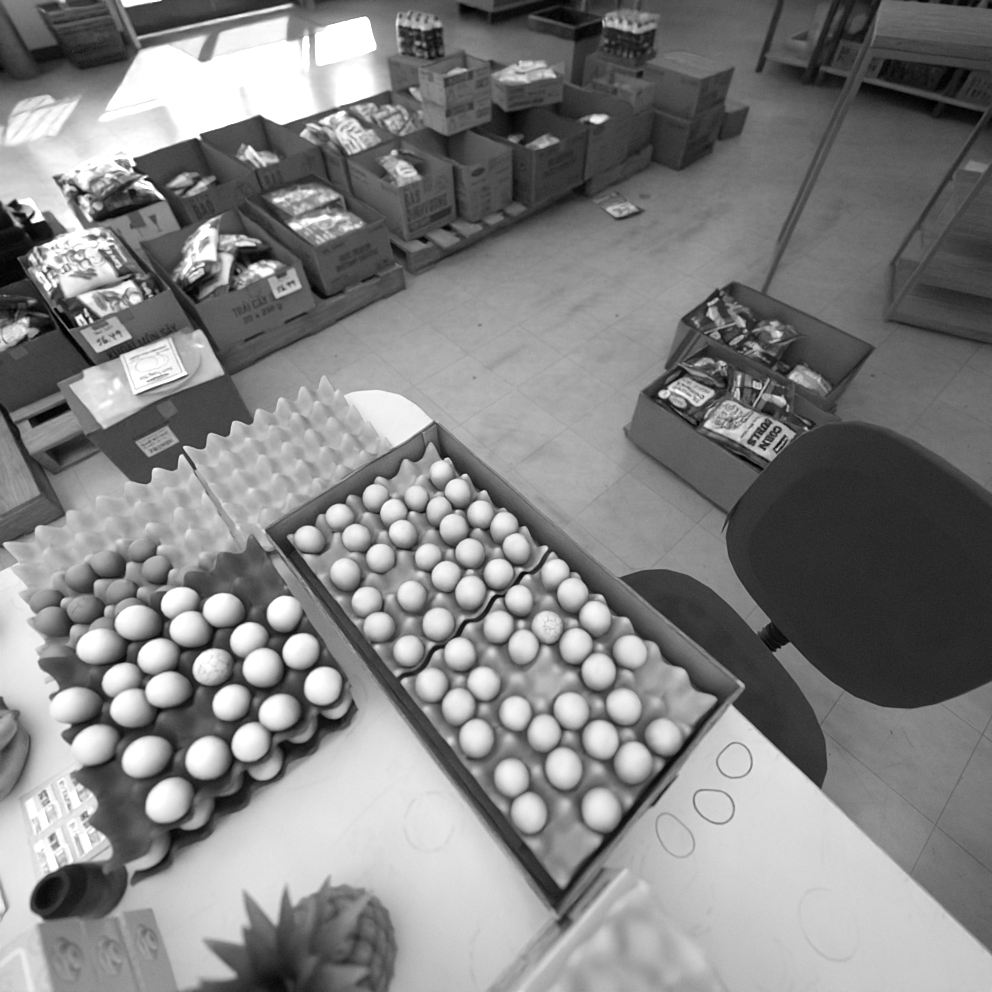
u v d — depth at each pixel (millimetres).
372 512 906
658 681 732
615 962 419
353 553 813
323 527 863
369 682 771
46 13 4263
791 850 646
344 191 2492
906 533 728
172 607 704
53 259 1831
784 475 871
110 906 612
